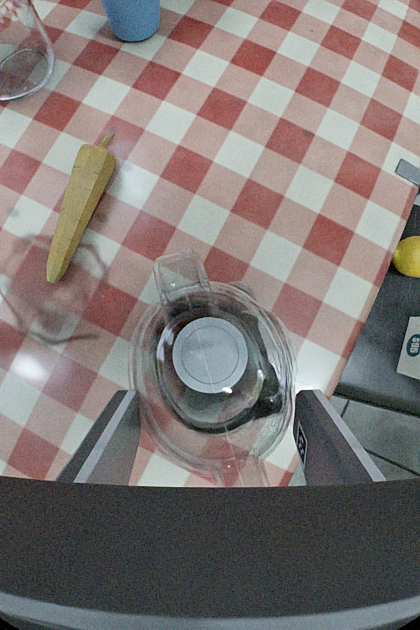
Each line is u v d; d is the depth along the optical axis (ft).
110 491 0.176
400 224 0.942
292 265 0.922
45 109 0.959
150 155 0.948
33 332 0.882
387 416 3.294
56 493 0.172
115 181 0.937
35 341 0.883
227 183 0.943
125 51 0.987
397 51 1.015
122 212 0.927
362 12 1.031
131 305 0.900
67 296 0.898
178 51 0.990
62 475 0.233
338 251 0.929
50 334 0.886
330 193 0.947
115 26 0.922
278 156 0.955
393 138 0.974
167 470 0.855
